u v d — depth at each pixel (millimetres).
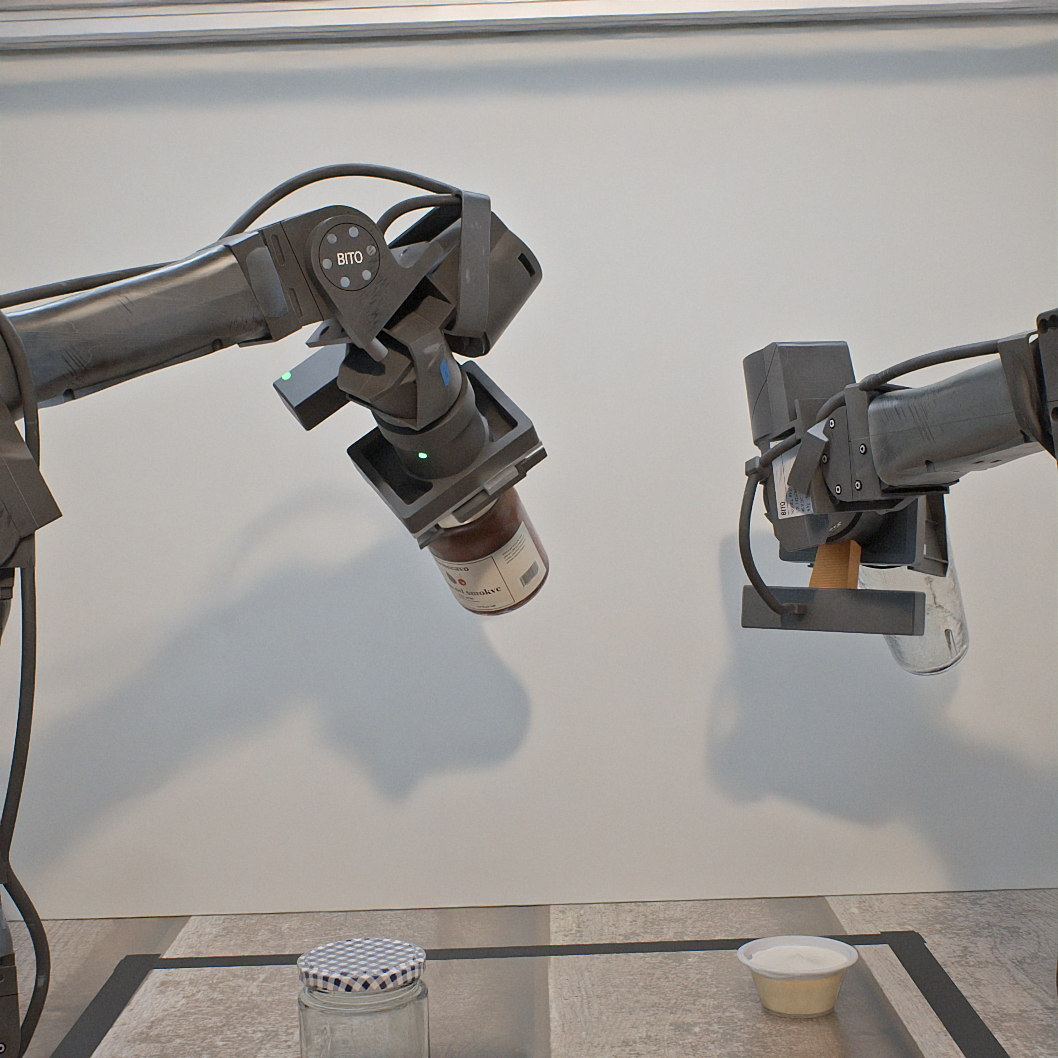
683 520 1456
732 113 1435
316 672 1466
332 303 937
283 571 1460
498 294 997
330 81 1435
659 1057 1113
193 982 1298
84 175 1441
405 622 1463
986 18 1429
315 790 1472
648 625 1461
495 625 1462
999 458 962
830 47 1431
